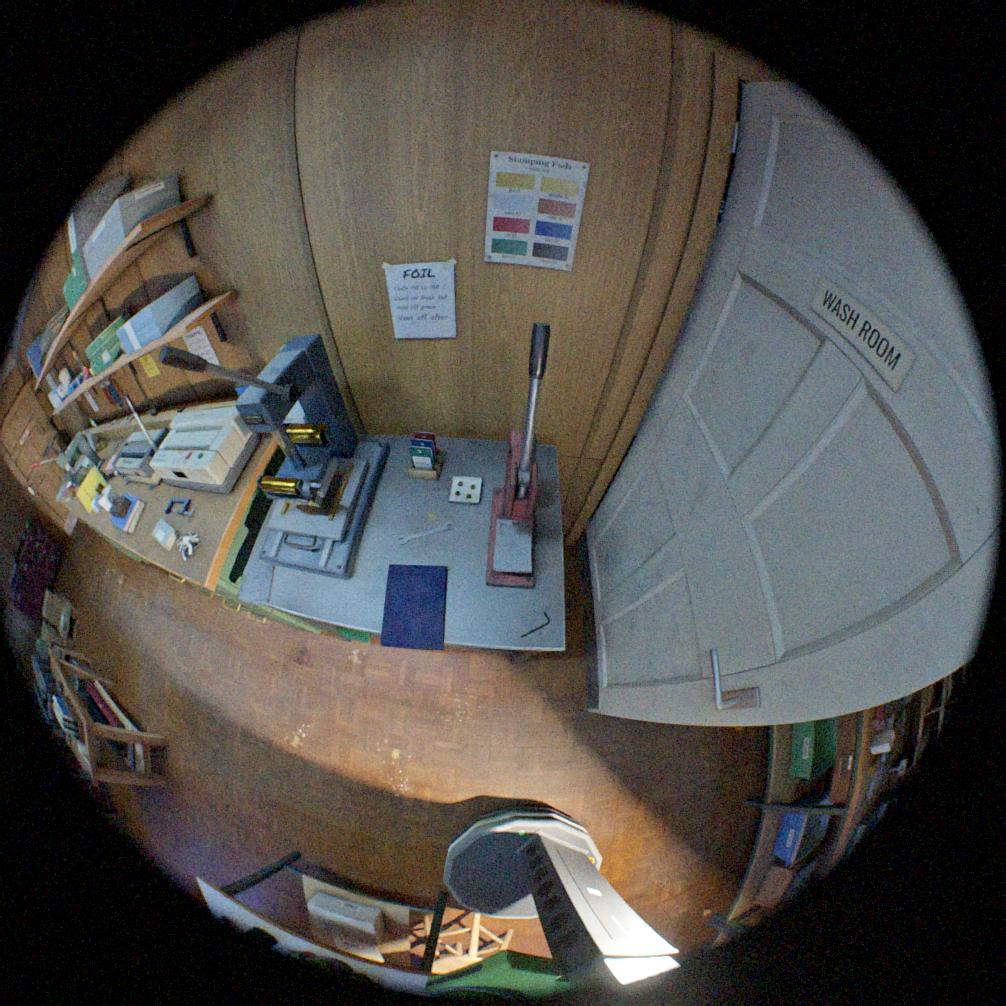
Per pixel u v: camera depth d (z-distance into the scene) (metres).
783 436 0.367
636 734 1.085
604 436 1.018
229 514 0.704
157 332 0.424
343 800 0.833
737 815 0.645
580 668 1.301
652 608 0.816
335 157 0.335
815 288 0.222
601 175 0.382
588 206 0.450
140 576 1.286
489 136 0.331
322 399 0.711
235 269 0.516
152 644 1.037
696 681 0.523
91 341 0.448
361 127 0.282
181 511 0.669
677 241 0.469
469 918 0.415
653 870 0.547
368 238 0.525
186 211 0.265
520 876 0.522
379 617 0.680
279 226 0.451
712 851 0.523
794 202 0.173
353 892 0.386
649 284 0.578
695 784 0.859
